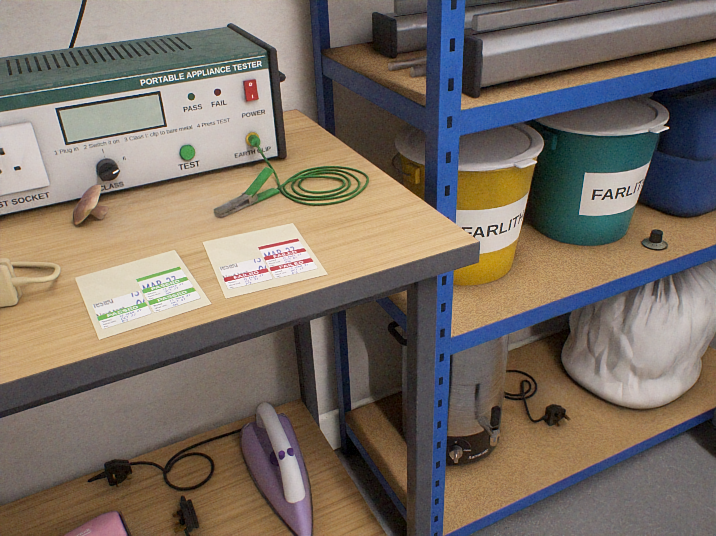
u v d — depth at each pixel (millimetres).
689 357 1583
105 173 896
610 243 1337
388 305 1213
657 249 1305
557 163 1259
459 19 834
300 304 722
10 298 713
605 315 1573
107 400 1377
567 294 1192
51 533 1249
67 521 1270
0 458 1329
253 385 1532
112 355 649
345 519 1248
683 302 1510
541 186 1322
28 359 641
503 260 1219
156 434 1473
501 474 1488
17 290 724
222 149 981
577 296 1198
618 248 1320
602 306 1583
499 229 1162
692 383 1661
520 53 941
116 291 736
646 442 1564
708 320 1544
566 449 1542
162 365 731
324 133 1132
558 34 963
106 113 885
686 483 1596
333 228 842
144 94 896
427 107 907
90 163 906
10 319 700
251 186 907
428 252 783
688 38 1082
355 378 1668
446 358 1113
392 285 769
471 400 1409
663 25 1043
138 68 893
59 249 824
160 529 1246
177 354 682
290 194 924
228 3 1129
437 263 785
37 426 1333
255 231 842
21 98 834
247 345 1473
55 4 1019
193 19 1116
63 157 888
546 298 1184
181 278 753
